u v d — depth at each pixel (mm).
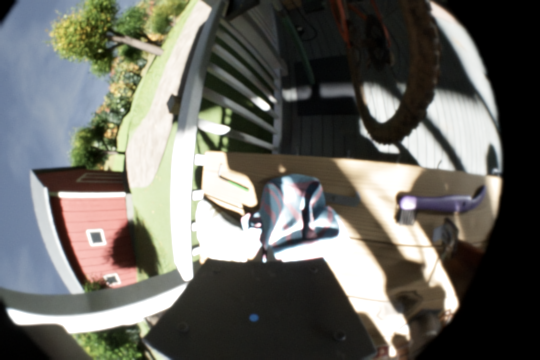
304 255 139
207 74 1921
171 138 2627
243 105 1367
